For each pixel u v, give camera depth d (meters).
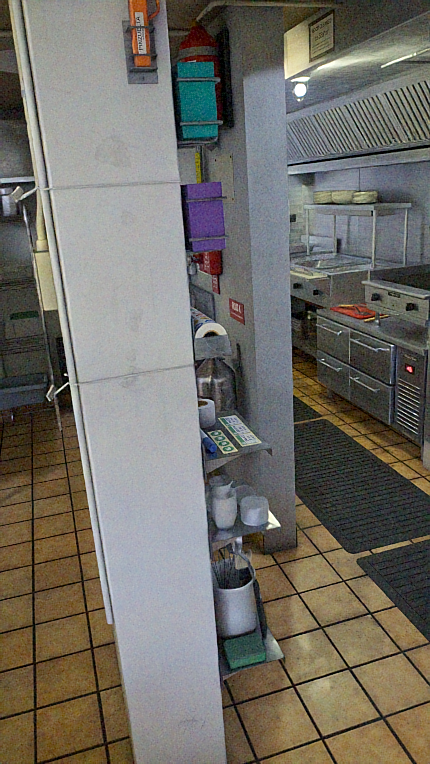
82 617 2.203
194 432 1.195
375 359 3.408
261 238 2.084
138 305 1.084
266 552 2.499
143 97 0.982
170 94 0.993
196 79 0.993
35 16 0.903
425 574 2.294
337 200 4.571
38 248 1.104
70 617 2.207
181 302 1.106
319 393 4.362
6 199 3.548
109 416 1.131
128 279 1.064
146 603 1.283
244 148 1.992
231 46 1.959
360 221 4.857
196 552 1.282
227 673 1.400
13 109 3.754
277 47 1.908
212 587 1.325
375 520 2.676
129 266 1.058
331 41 1.994
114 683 1.893
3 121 3.598
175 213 1.055
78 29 0.925
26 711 1.812
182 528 1.253
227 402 2.364
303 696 1.795
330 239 5.331
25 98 1.017
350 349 3.678
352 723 1.693
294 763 1.587
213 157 2.332
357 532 2.600
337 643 1.993
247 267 2.149
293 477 2.426
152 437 1.170
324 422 3.804
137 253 1.056
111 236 1.034
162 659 1.341
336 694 1.794
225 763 1.500
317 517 2.748
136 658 1.318
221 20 2.011
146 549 1.242
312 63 2.147
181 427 1.183
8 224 3.972
